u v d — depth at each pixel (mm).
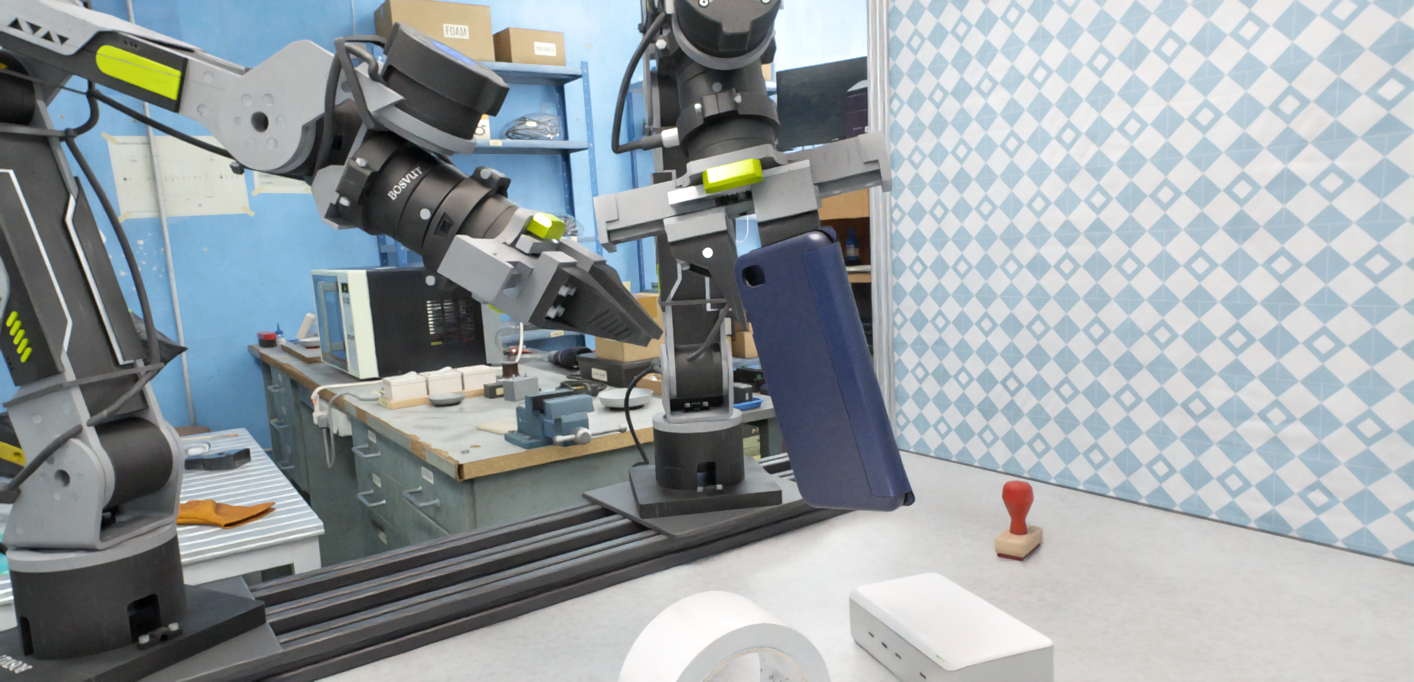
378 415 1915
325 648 659
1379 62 733
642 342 515
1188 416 887
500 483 1516
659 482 916
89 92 629
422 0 3593
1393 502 762
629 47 4431
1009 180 1016
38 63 628
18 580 603
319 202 534
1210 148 840
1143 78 882
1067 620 685
